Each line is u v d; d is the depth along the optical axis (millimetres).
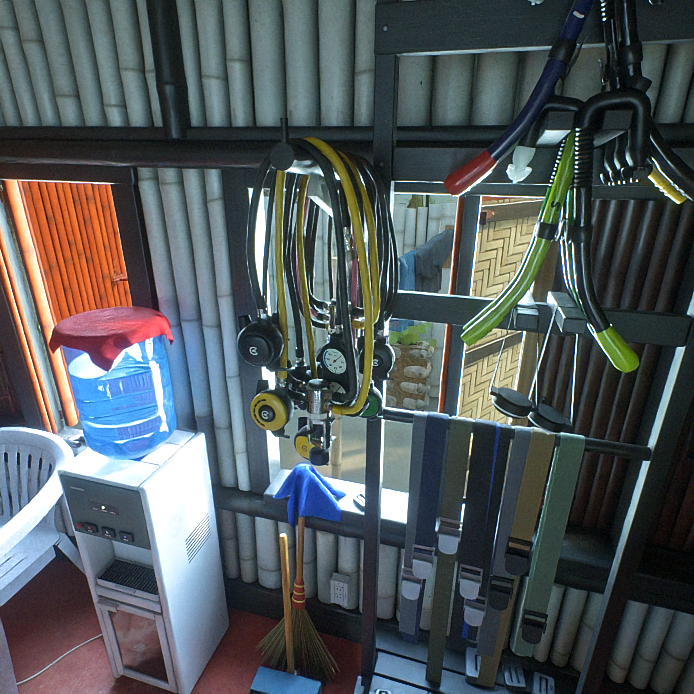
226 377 1647
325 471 3014
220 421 1727
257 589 2006
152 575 1655
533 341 1396
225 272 1491
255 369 1592
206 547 1742
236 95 1282
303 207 822
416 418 1154
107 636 1722
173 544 1536
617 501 1524
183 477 1545
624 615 1581
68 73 1408
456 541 1251
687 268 1198
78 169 1475
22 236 1794
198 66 1303
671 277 1242
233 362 1611
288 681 1719
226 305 1533
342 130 1217
